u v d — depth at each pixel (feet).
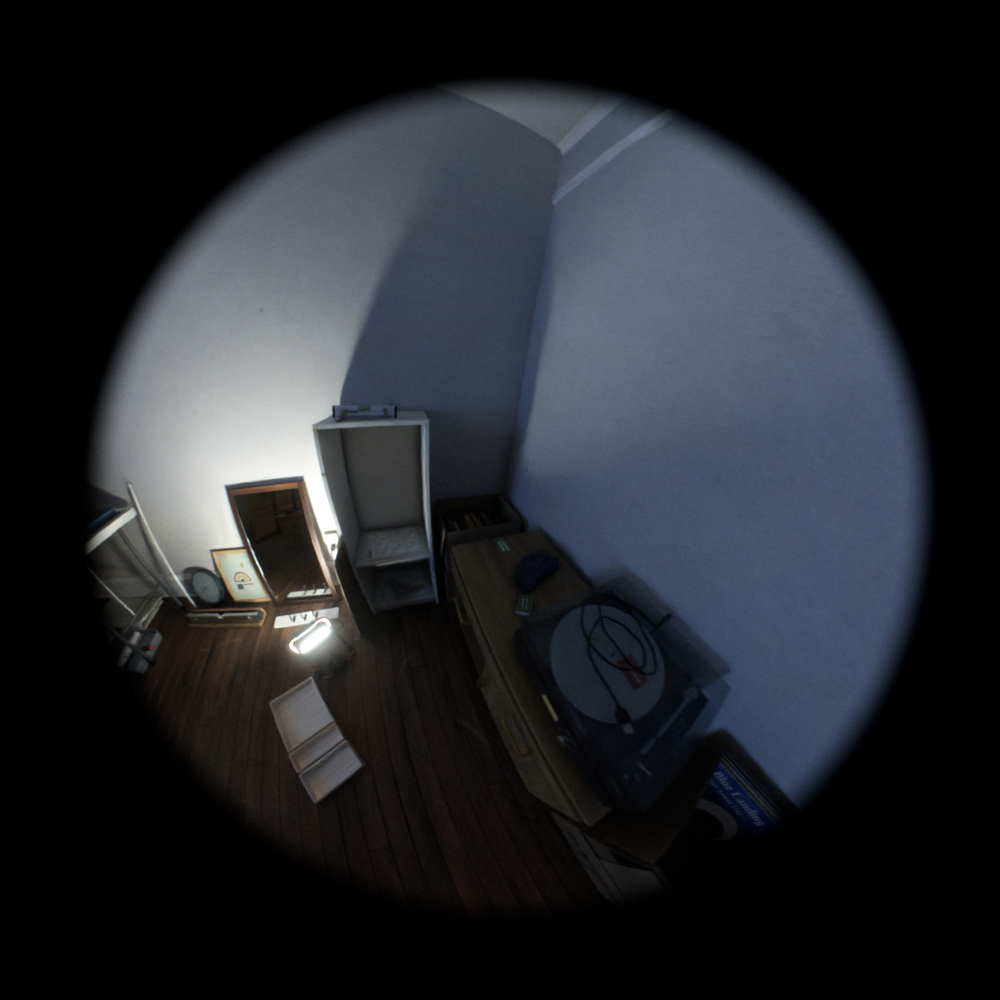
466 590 2.136
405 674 2.574
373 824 0.734
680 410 1.353
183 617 1.401
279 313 1.332
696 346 1.096
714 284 0.787
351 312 1.805
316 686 1.875
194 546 1.716
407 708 2.140
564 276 2.067
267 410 1.835
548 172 1.308
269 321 1.311
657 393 1.500
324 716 1.625
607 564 2.230
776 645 0.710
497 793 1.360
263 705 1.316
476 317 2.538
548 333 2.615
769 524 0.857
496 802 1.258
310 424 2.263
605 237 1.358
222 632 1.738
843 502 0.438
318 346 1.826
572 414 2.492
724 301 0.786
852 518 0.391
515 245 2.045
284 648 2.159
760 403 0.816
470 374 2.991
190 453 1.311
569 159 1.075
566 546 2.864
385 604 3.320
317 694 1.832
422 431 2.551
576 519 2.646
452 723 2.102
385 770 1.341
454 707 2.310
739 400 0.937
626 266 1.328
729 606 1.075
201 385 1.104
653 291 1.221
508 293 2.483
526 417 3.442
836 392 0.386
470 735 1.997
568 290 2.084
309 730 1.378
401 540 3.361
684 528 1.443
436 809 1.082
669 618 1.432
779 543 0.794
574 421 2.480
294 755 1.022
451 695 2.459
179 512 1.403
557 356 2.548
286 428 2.096
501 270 2.234
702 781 0.537
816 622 0.510
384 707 2.055
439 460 3.518
